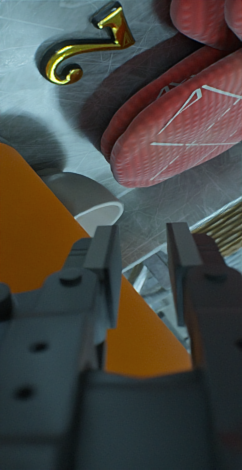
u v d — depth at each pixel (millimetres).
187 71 217
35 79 179
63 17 156
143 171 246
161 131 210
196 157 276
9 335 58
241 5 150
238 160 379
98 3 159
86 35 172
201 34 189
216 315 60
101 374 57
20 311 81
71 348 54
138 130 202
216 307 70
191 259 93
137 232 383
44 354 53
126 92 231
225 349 52
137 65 212
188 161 274
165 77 217
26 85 180
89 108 225
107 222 285
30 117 203
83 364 55
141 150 221
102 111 236
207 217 372
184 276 91
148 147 221
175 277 92
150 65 219
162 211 383
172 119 204
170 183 389
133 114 226
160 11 183
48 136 229
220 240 511
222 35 198
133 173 243
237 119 248
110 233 115
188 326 86
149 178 276
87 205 229
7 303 79
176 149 244
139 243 379
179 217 377
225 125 247
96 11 162
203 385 53
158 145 225
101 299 86
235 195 371
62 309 72
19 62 165
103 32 176
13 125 201
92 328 68
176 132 217
